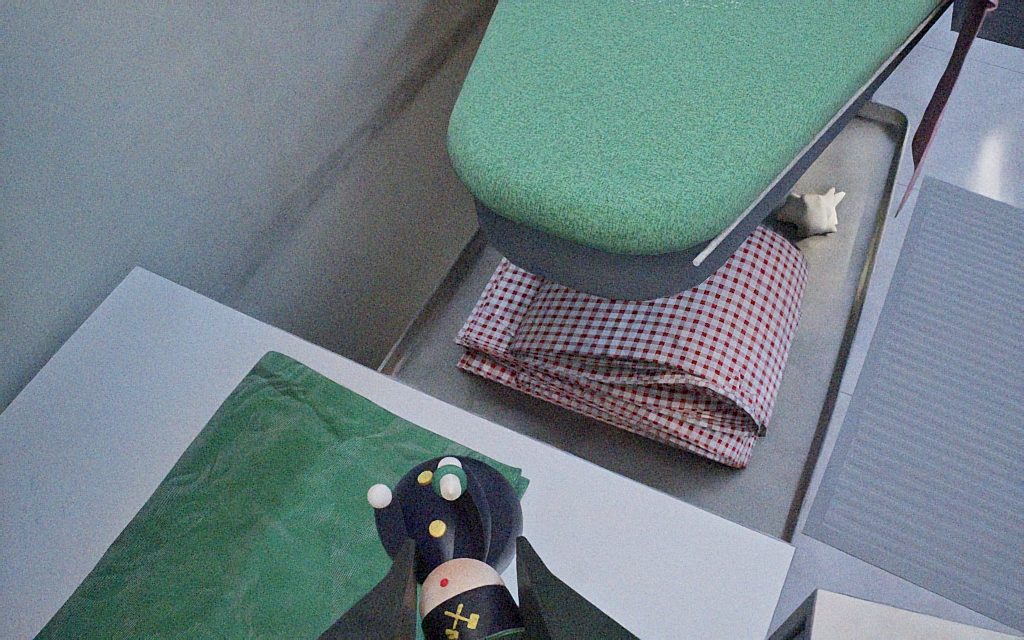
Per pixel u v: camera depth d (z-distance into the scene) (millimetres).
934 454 1257
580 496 472
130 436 512
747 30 466
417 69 945
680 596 431
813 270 877
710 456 718
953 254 1513
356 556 434
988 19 2018
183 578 426
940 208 1592
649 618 425
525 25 479
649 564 444
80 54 516
